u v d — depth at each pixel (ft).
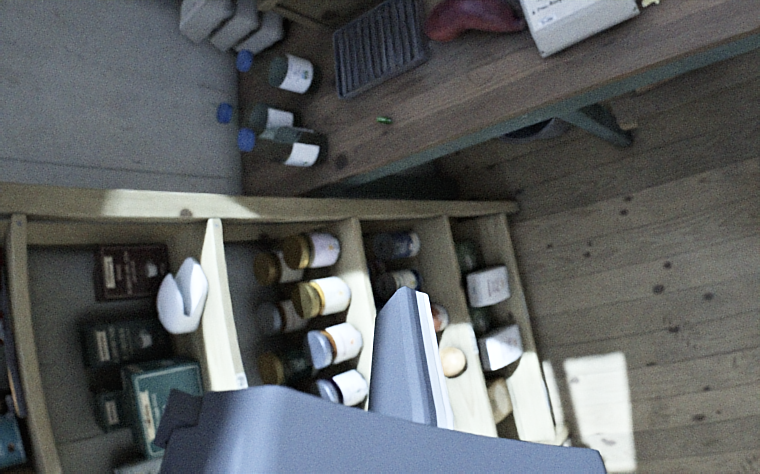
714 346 4.289
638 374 4.590
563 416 4.887
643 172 4.841
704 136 4.595
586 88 2.152
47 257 1.792
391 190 4.661
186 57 3.063
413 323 0.426
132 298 1.989
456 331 3.779
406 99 2.589
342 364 2.881
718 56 2.130
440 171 5.987
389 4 2.687
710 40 1.890
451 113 2.438
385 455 0.240
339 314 2.927
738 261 4.301
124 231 2.205
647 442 4.431
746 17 1.827
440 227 3.957
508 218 5.481
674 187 4.678
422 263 4.004
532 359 4.613
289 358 2.725
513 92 2.287
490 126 2.422
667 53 1.969
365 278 2.882
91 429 1.672
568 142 5.255
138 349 1.975
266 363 2.648
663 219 4.691
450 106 2.446
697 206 4.551
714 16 1.890
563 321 5.036
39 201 1.247
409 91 2.585
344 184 3.031
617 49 2.074
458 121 2.412
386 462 0.236
